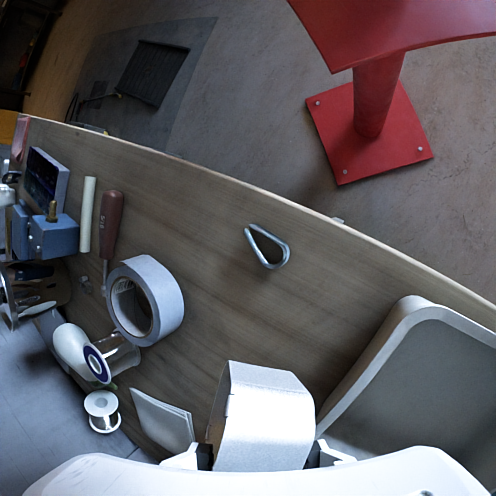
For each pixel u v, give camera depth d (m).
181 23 1.196
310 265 0.229
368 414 0.219
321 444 0.126
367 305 0.211
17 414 0.364
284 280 0.243
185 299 0.301
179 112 1.301
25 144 0.495
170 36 1.245
